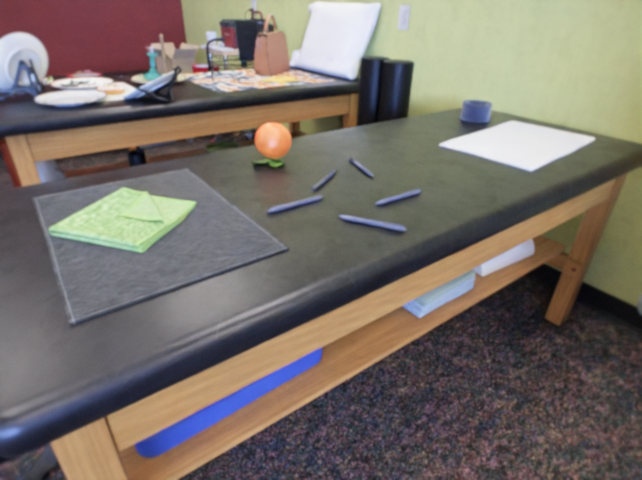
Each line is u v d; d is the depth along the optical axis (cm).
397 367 151.5
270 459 120.0
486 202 96.2
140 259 70.8
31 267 68.7
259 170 110.2
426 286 93.4
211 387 65.7
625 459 122.6
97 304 60.2
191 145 373.6
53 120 157.3
